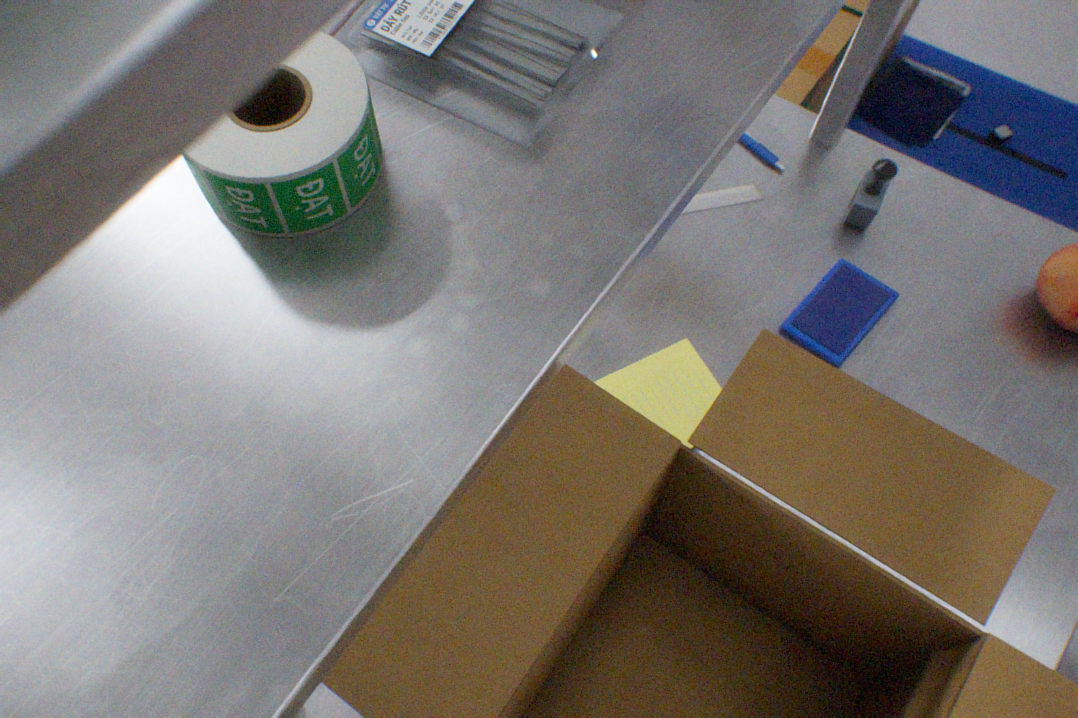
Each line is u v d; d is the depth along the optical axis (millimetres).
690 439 657
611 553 650
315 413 462
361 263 502
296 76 493
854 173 1045
